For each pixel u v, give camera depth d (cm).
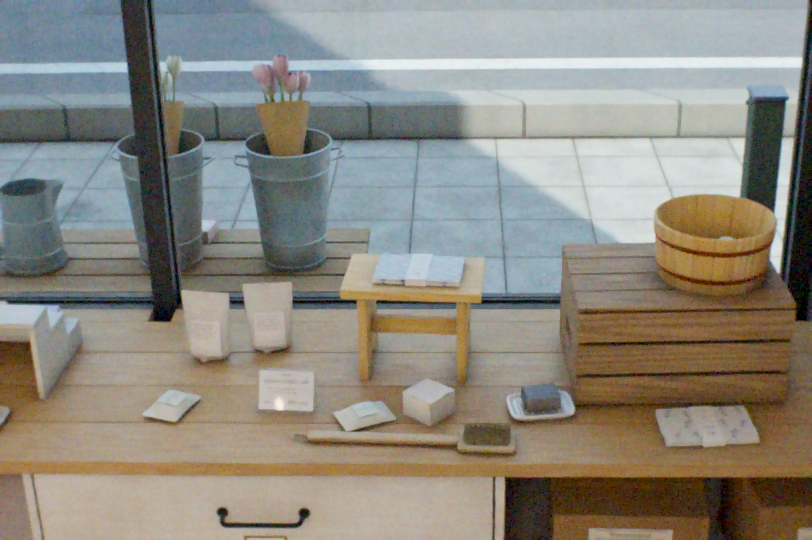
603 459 235.5
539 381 260.8
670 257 247.7
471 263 263.4
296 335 279.9
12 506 289.3
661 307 242.9
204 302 266.1
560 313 274.9
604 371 248.4
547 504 286.7
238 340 278.4
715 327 244.5
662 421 244.0
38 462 238.2
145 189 280.4
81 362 271.0
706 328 244.5
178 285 293.0
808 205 276.7
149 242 285.6
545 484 293.5
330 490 239.9
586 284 251.7
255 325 270.5
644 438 241.4
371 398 256.1
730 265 242.9
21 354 274.5
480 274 258.8
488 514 241.0
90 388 261.3
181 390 260.1
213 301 265.8
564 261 266.4
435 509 240.9
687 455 236.1
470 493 239.2
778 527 250.4
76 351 275.3
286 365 268.4
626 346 246.1
